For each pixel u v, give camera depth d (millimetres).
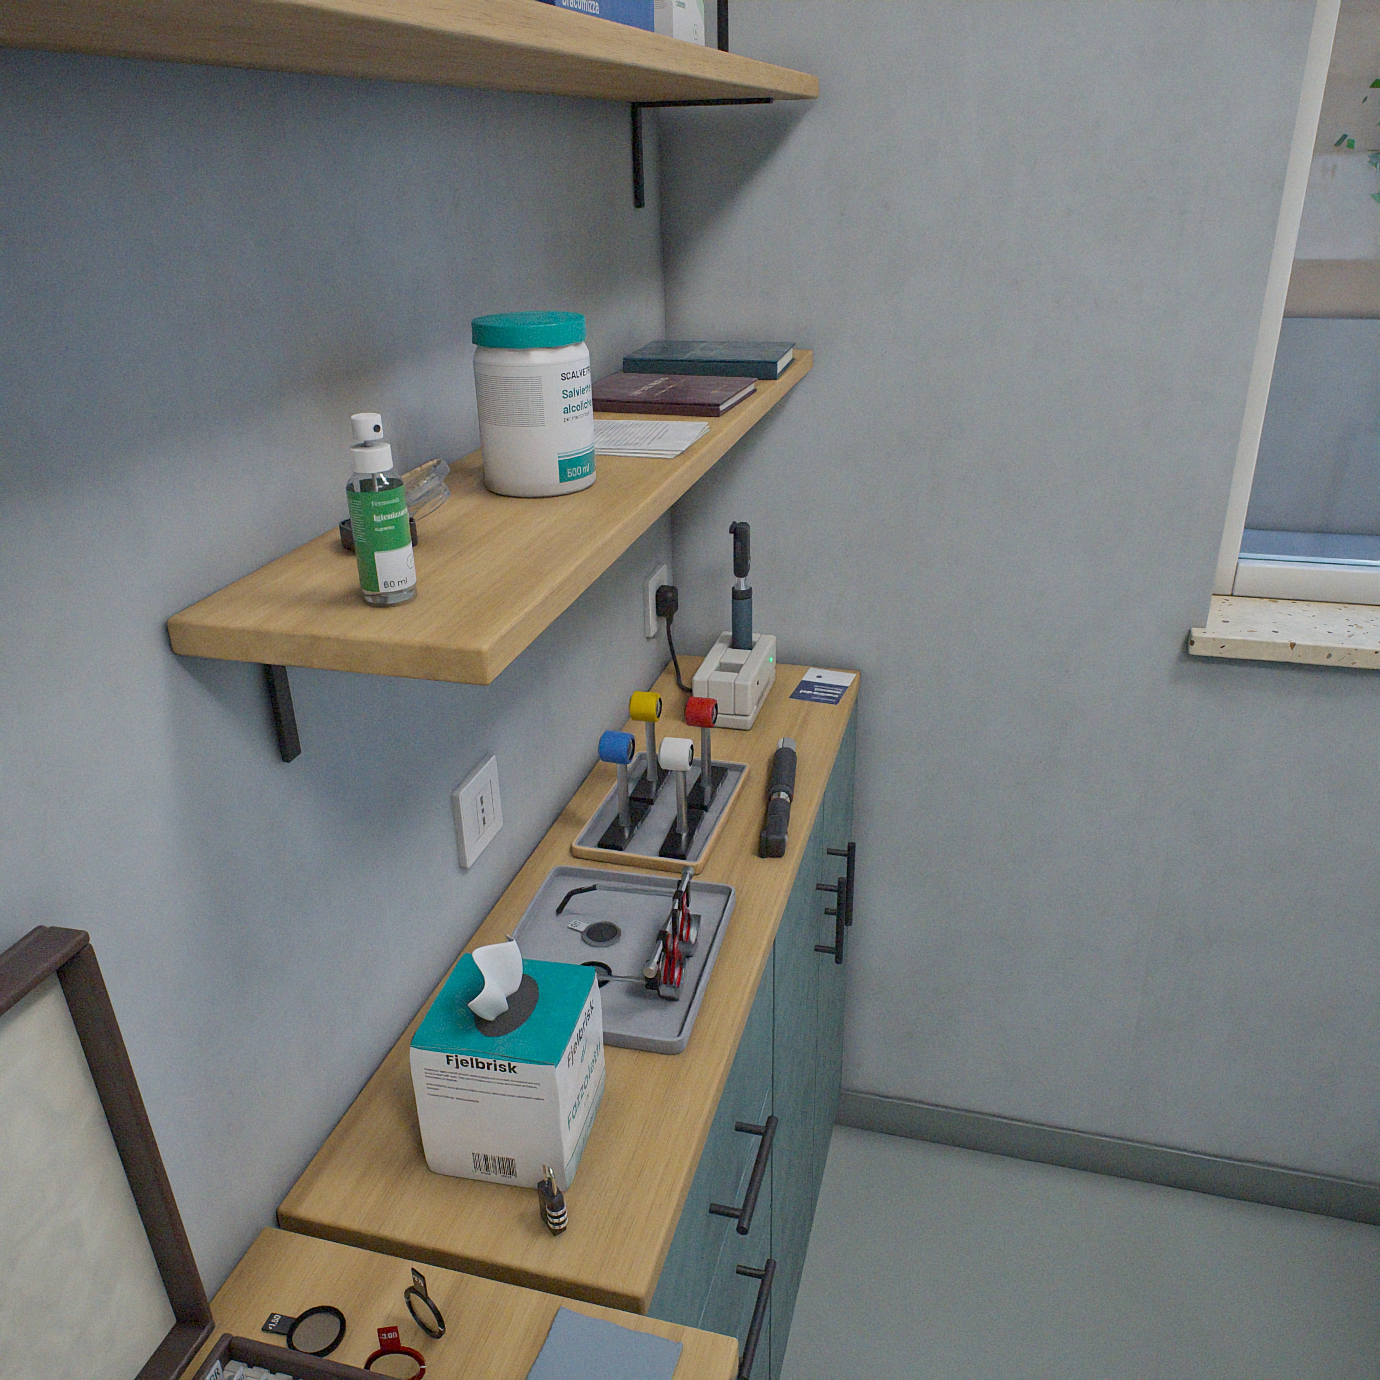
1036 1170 2008
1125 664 1630
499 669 662
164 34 509
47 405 599
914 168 1444
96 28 480
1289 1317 1748
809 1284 1817
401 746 995
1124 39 1331
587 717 1448
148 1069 722
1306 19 1280
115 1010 689
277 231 768
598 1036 930
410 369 951
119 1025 693
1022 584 1622
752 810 1370
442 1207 864
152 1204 678
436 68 754
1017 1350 1711
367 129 858
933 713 1738
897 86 1412
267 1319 781
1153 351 1457
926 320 1513
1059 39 1348
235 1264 831
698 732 1556
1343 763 1606
